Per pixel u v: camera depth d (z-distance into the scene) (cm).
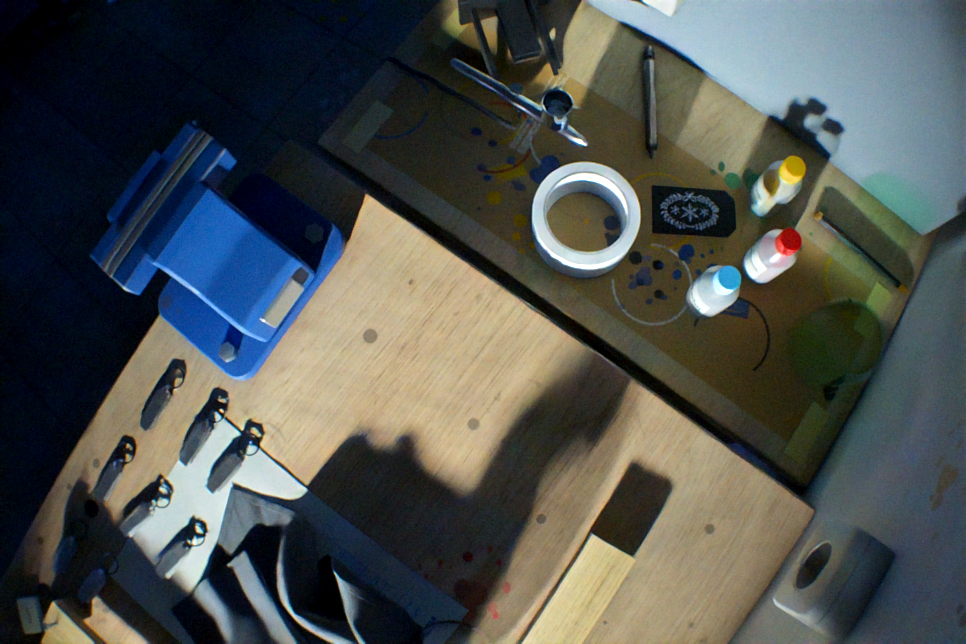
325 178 67.2
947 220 63.9
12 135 170.1
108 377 155.9
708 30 66.3
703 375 67.6
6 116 171.5
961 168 56.1
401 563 60.3
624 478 61.2
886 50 51.3
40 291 160.7
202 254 56.8
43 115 170.6
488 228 70.9
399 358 63.8
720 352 67.9
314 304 64.9
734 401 67.0
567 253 65.2
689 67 73.8
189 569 60.5
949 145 54.9
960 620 30.9
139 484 62.2
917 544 40.5
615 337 68.6
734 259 69.6
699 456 61.3
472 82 74.0
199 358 64.3
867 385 67.3
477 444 62.2
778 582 58.0
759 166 71.4
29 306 160.1
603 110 73.0
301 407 63.2
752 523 60.0
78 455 62.9
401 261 65.4
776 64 63.7
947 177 58.7
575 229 70.6
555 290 69.6
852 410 67.3
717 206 70.6
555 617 57.4
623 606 59.1
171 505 61.7
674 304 69.0
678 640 58.3
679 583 59.3
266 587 58.3
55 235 163.4
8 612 59.7
